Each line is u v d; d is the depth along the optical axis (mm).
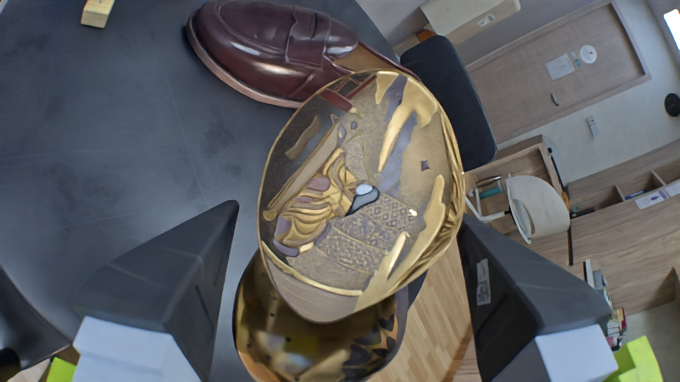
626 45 2297
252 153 292
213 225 89
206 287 76
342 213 99
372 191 99
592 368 51
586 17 2475
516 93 3309
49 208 153
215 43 260
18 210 135
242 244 257
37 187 149
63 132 170
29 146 148
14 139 138
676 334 1089
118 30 217
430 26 1360
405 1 1141
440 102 932
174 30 262
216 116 274
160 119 233
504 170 2784
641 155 2534
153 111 230
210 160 258
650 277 1459
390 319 105
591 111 2790
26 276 129
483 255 88
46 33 162
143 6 240
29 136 149
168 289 60
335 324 101
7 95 134
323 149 97
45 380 329
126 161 204
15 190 135
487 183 2815
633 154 2613
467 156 872
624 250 1559
